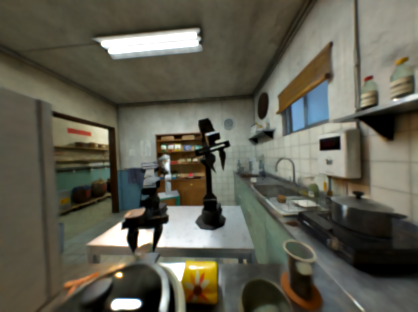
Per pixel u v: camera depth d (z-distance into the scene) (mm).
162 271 242
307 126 1260
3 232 210
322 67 1046
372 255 394
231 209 966
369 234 463
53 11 1087
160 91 2456
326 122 1039
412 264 388
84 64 1691
